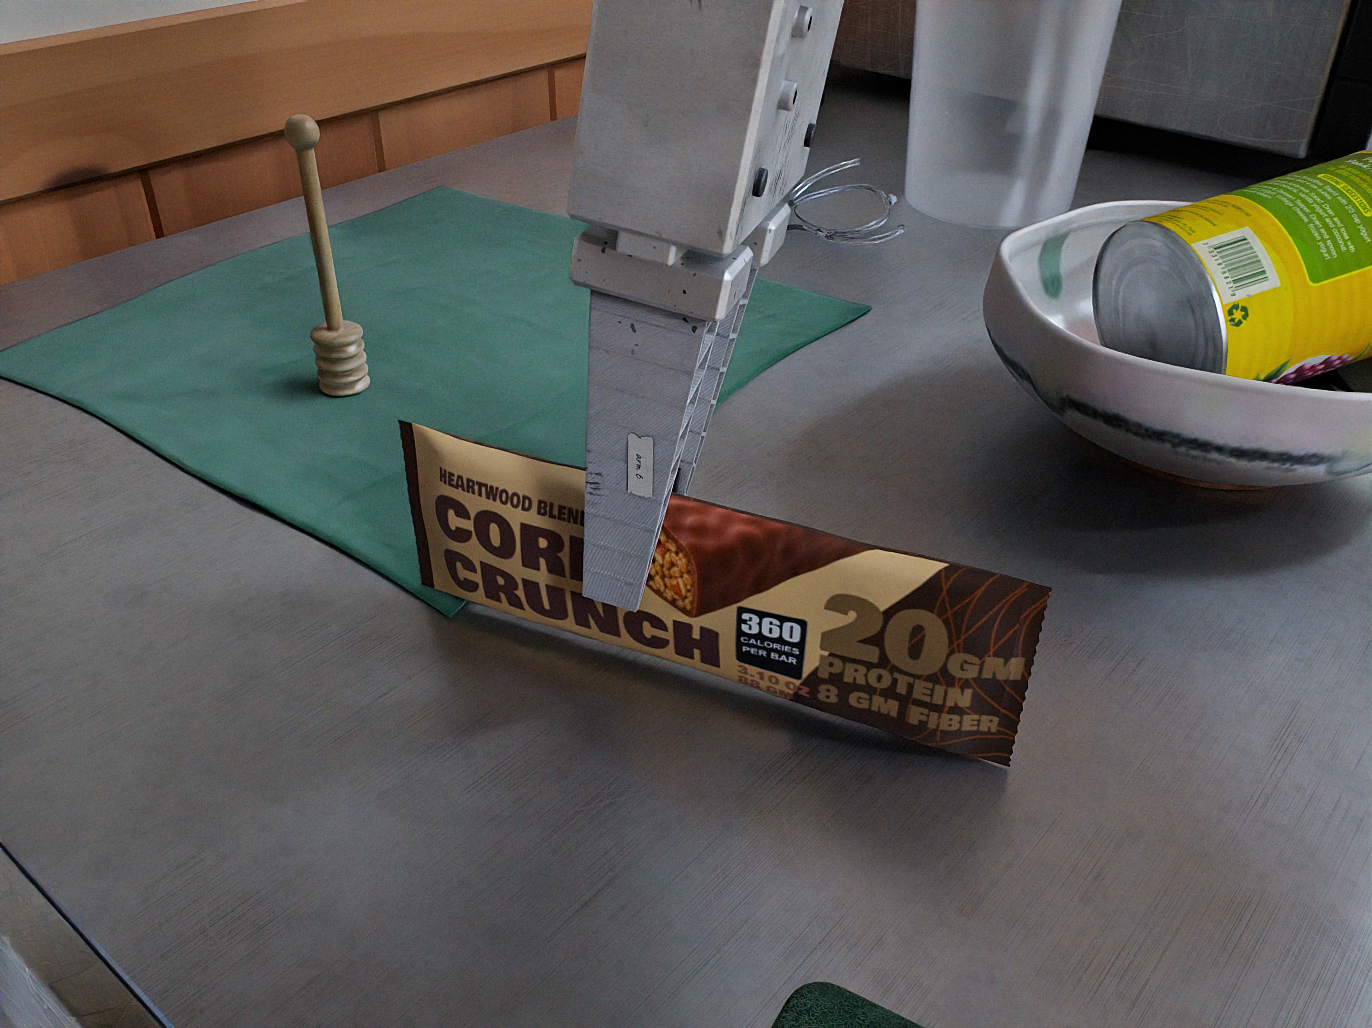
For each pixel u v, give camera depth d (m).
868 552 0.301
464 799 0.309
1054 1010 0.261
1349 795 0.314
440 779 0.314
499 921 0.278
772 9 0.223
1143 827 0.304
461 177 0.713
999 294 0.443
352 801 0.308
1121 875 0.291
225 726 0.330
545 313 0.553
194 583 0.383
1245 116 0.728
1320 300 0.411
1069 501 0.429
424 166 0.728
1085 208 0.501
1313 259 0.409
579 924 0.278
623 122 0.239
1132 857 0.296
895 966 0.269
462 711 0.336
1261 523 0.419
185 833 0.298
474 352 0.519
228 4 0.635
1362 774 0.320
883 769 0.319
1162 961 0.271
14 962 0.279
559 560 0.336
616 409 0.288
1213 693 0.346
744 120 0.233
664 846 0.297
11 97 0.563
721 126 0.234
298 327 0.537
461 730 0.330
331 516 0.412
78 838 0.297
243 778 0.314
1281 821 0.306
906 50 0.854
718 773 0.317
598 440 0.295
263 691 0.341
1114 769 0.320
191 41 0.619
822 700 0.325
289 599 0.377
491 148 0.760
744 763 0.321
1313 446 0.374
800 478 0.439
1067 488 0.436
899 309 0.564
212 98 0.639
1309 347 0.419
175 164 0.645
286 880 0.287
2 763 0.317
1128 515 0.422
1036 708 0.340
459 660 0.354
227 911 0.279
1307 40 0.689
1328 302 0.412
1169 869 0.293
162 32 0.606
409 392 0.488
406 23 0.714
